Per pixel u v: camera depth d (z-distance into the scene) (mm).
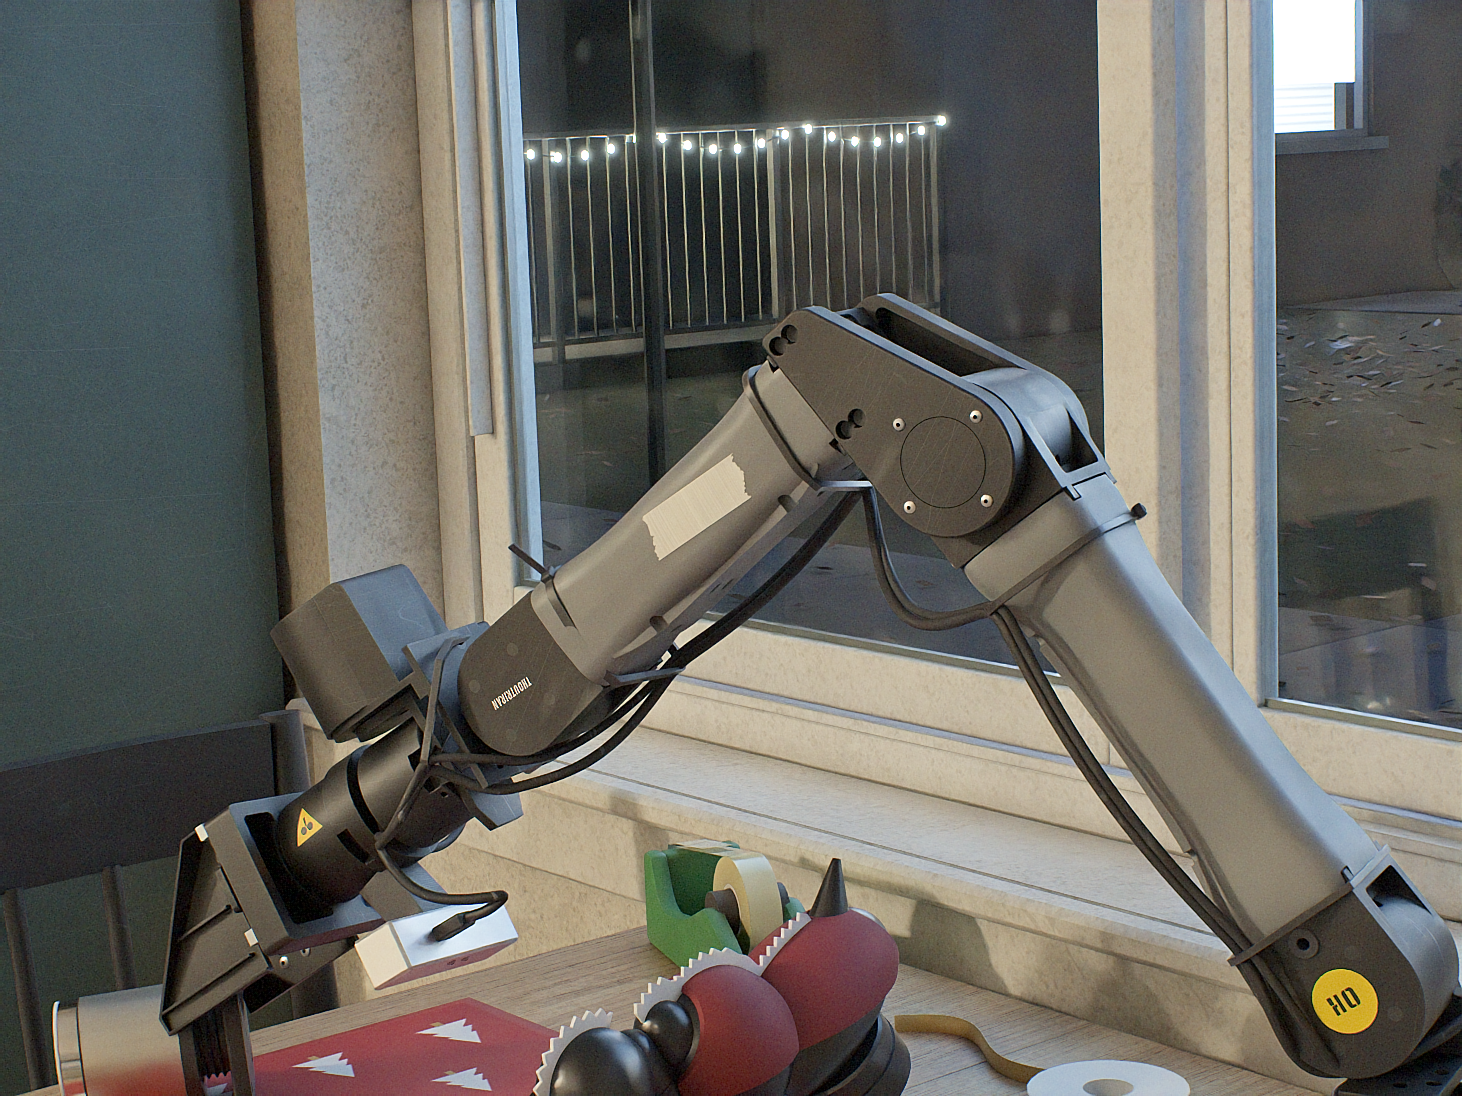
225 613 2095
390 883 1302
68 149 1977
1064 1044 1427
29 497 1984
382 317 2094
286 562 2135
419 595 1317
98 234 1998
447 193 2077
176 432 2054
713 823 1717
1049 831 1651
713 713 1906
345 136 2058
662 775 1828
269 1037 1485
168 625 2065
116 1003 1360
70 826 1612
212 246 2058
